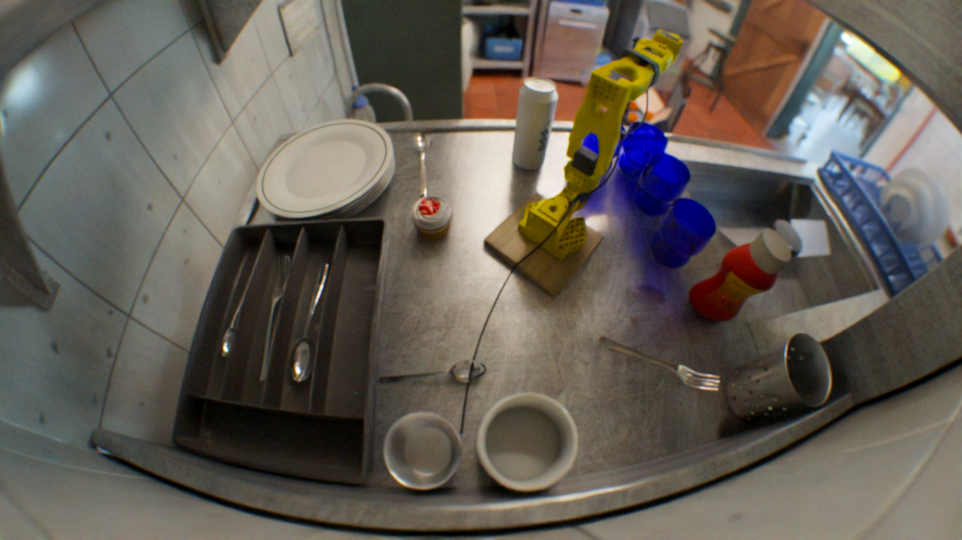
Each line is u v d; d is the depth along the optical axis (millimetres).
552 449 275
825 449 160
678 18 2042
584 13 2012
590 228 531
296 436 340
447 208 497
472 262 503
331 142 608
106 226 239
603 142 400
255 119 575
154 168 318
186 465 189
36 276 118
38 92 112
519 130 560
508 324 448
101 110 208
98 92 197
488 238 510
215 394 353
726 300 404
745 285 359
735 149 738
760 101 2373
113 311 245
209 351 374
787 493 119
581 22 2075
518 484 230
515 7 2109
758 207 974
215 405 344
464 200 574
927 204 451
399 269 491
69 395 156
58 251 167
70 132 169
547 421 291
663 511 185
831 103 3882
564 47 2254
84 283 204
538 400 271
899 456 68
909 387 162
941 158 771
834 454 139
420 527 192
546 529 205
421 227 497
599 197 594
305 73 780
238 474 227
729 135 2404
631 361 420
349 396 377
